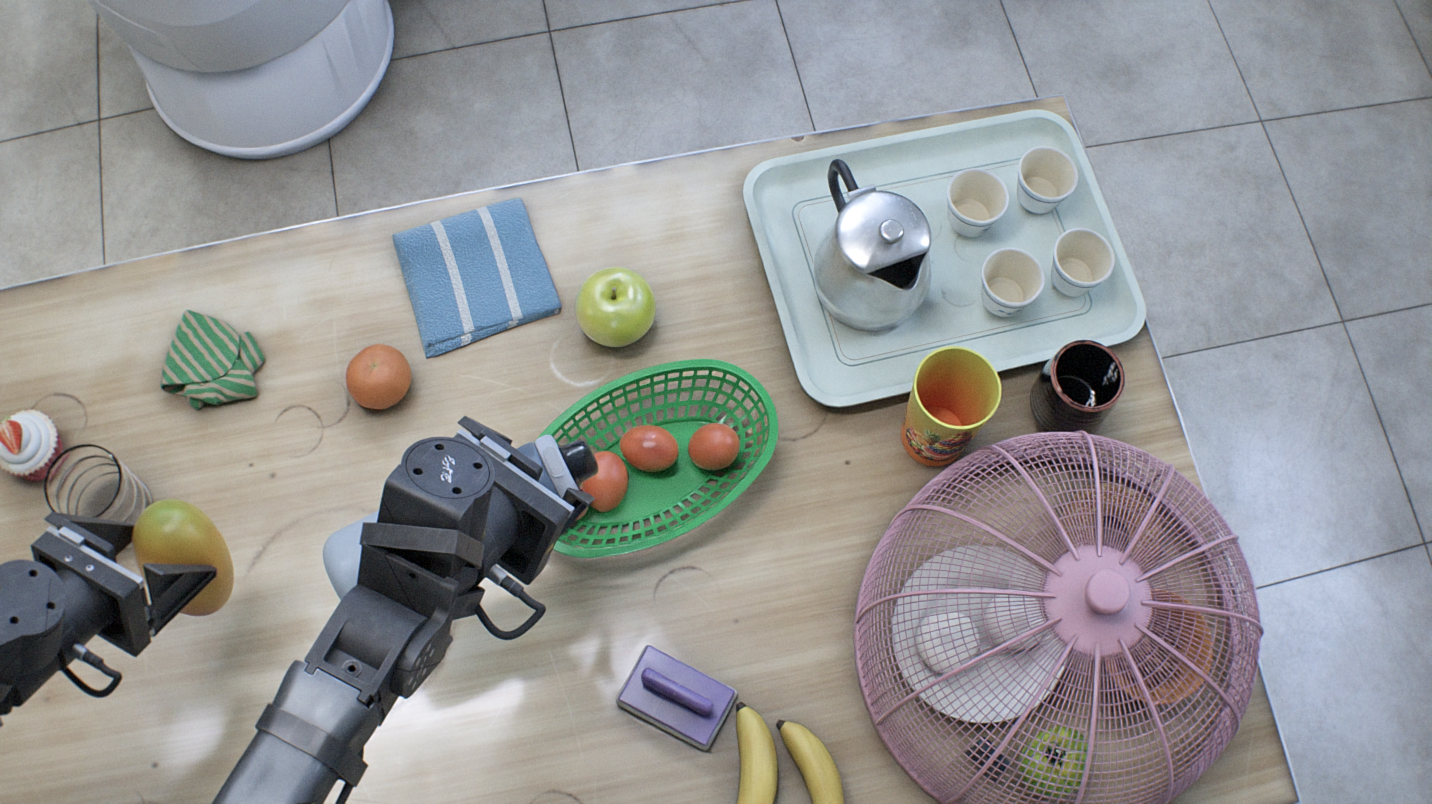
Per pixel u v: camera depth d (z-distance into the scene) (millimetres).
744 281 1484
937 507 1268
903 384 1426
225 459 1389
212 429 1399
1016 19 2535
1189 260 2376
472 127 2398
